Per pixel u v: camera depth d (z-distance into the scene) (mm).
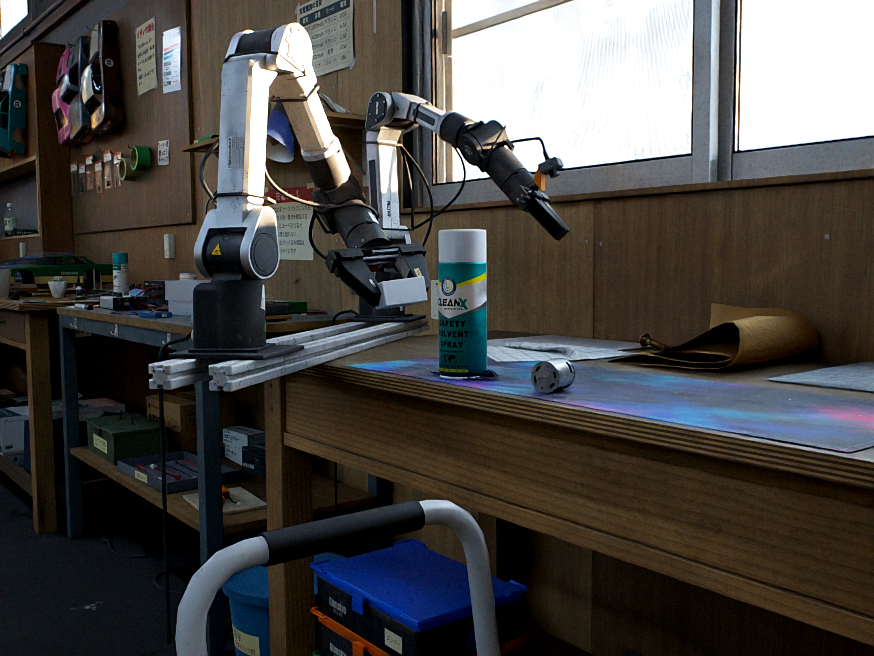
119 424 2670
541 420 921
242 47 1169
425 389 1080
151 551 2700
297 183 2529
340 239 2359
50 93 4238
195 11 3033
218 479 1935
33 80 4222
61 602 2300
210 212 1146
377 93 1680
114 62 3599
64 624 2160
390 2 2119
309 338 1437
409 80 2123
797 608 744
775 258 1353
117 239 3819
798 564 746
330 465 2466
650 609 1585
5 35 5335
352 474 2375
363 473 2330
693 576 827
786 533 754
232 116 1120
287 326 2013
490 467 1060
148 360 3591
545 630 1806
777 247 1349
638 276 1566
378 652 1343
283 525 1483
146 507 3184
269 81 1142
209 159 3006
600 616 1682
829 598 726
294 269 2571
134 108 3520
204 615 646
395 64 2117
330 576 1447
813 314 1309
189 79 3084
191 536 2844
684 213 1481
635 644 1617
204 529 1931
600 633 1685
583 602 1716
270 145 2060
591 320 1660
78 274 3524
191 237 3167
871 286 1239
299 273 2548
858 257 1251
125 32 3556
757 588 773
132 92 3529
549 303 1746
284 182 2591
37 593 2364
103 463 2577
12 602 2303
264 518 2015
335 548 720
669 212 1505
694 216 1466
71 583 2436
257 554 675
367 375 1183
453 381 1080
